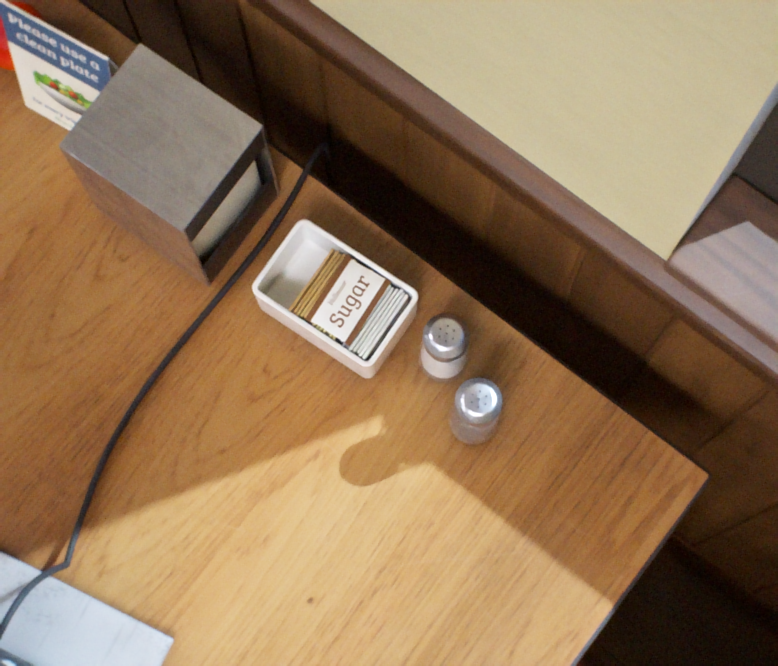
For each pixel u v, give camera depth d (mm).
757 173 1005
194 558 1144
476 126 1076
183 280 1196
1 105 1233
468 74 1010
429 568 1140
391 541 1145
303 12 1099
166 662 1125
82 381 1177
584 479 1156
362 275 1141
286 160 1219
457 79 1031
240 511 1152
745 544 1578
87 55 1090
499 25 909
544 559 1141
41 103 1210
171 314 1189
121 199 1093
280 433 1166
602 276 1159
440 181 1236
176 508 1153
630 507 1150
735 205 1018
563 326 1351
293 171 1217
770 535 1476
